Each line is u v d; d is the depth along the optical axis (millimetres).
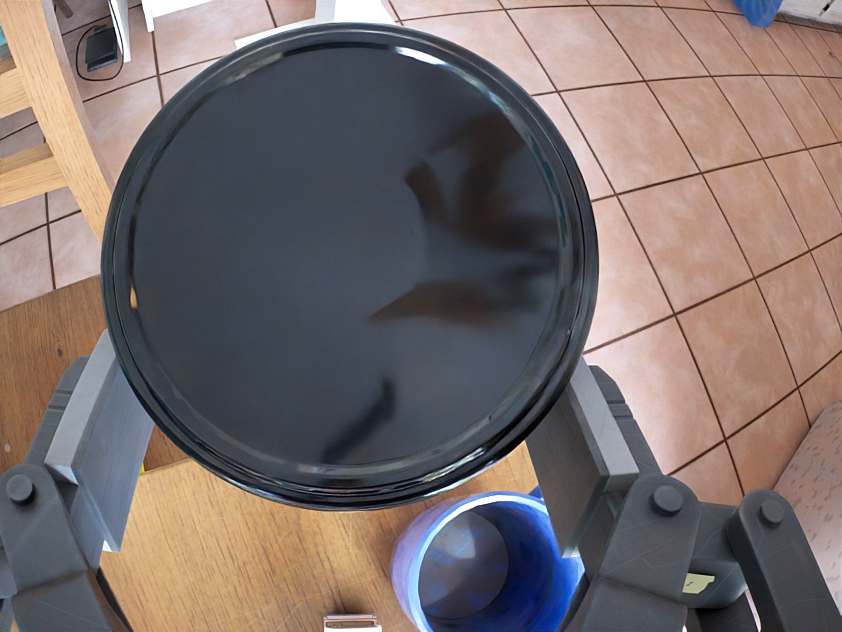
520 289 93
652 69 1555
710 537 75
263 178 92
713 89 1592
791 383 1292
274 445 87
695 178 1438
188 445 86
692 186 1425
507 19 1506
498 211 94
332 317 89
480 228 94
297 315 89
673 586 63
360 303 90
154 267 89
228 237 90
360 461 88
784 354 1315
